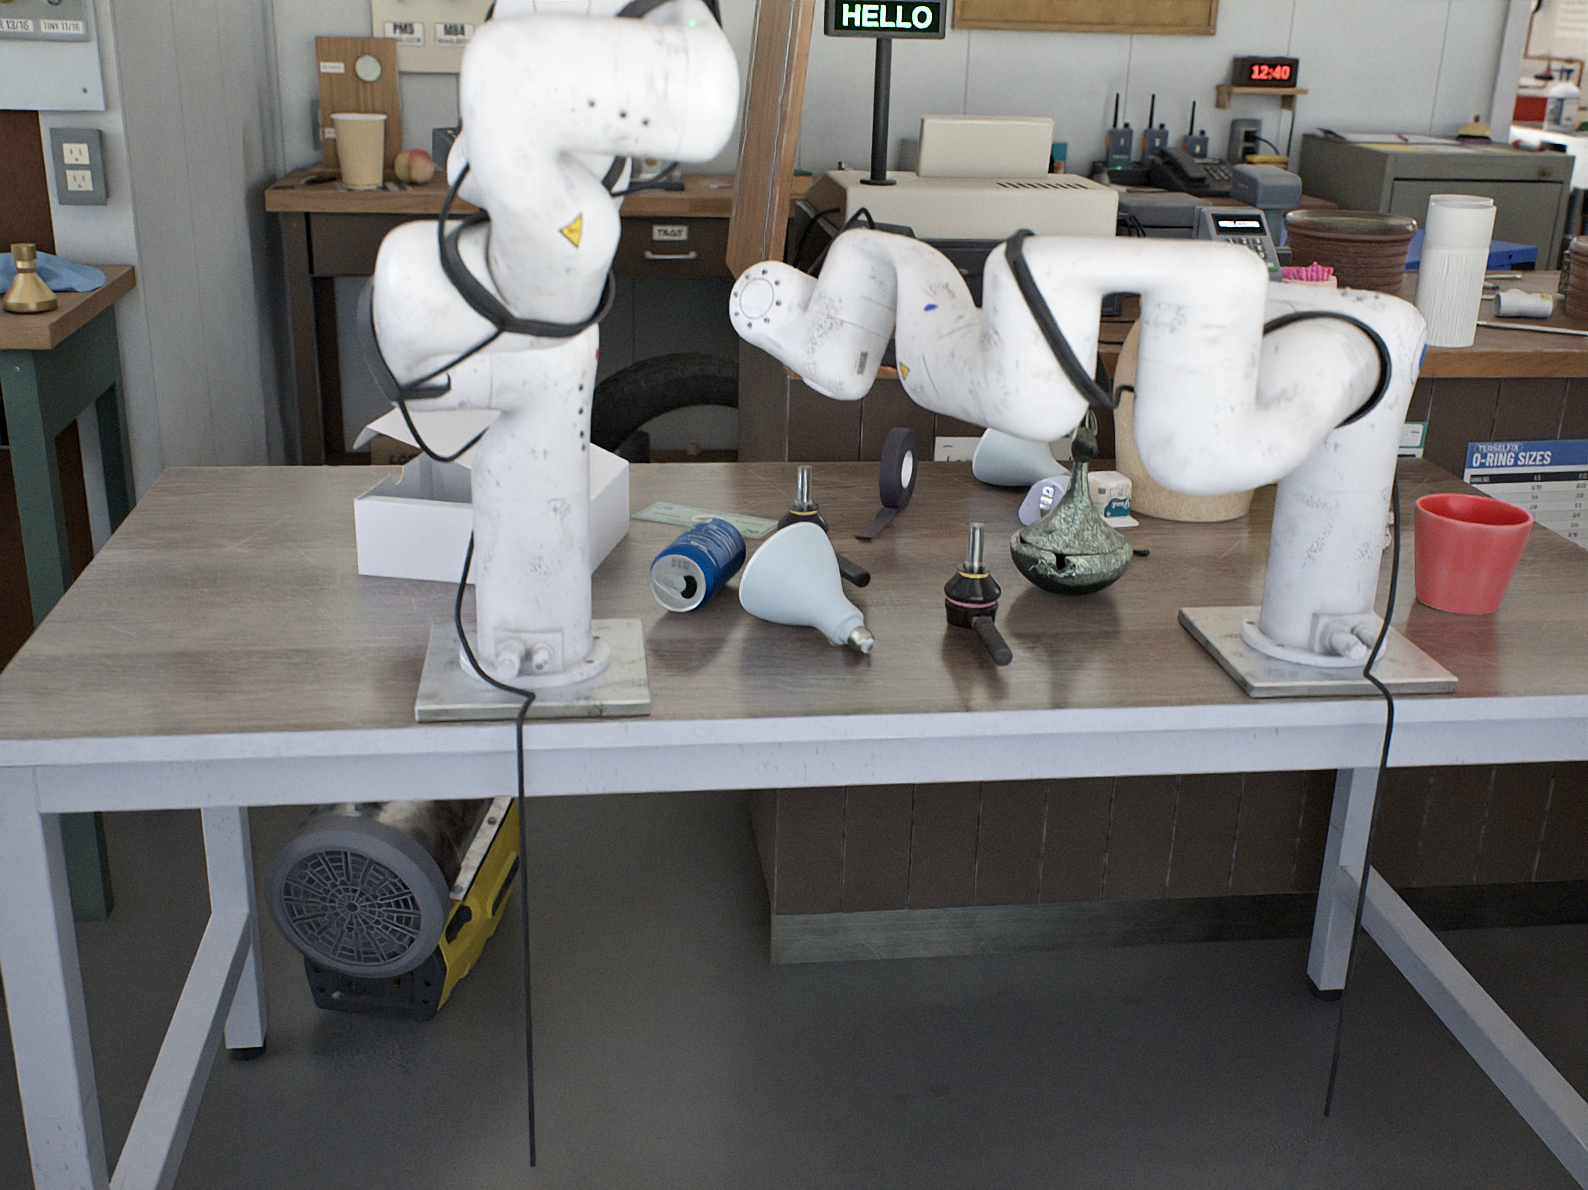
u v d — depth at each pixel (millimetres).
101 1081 2153
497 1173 2009
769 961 2459
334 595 1590
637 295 4169
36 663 1416
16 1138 2045
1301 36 4175
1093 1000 2389
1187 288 1141
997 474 1967
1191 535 1845
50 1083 1393
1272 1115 2157
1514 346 2233
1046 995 2398
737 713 1362
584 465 1349
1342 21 4176
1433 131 4305
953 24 4033
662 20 1138
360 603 1572
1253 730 1431
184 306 2968
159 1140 1711
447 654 1427
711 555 1565
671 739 1350
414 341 1183
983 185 2309
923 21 2209
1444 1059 2282
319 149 3906
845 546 1773
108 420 2676
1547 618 1629
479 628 1390
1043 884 2427
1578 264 2428
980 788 2363
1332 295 1403
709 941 2505
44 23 2493
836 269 1408
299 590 1600
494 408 1317
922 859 2385
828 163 4122
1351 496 1420
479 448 1343
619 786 1369
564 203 1075
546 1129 2088
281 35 3853
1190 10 4104
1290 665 1460
